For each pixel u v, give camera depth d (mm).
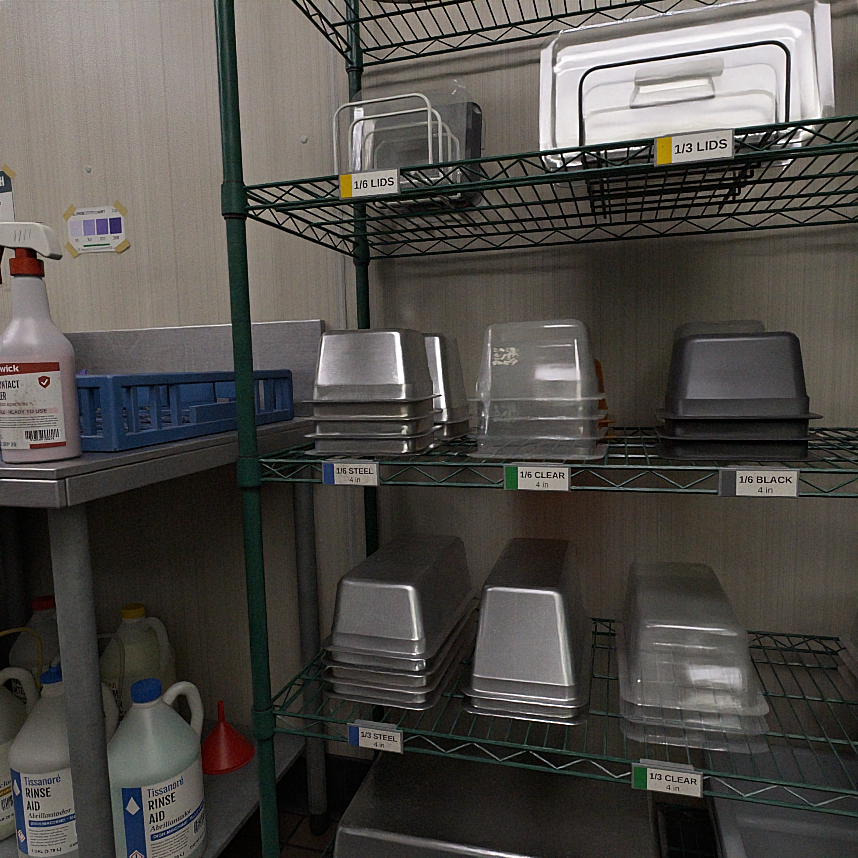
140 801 993
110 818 808
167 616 1545
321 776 1387
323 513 1399
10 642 1630
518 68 1190
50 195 1514
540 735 1313
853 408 1095
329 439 909
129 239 1465
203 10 1355
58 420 761
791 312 1106
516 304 1236
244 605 1480
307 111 1314
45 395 749
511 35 1187
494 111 1210
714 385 766
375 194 794
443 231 1261
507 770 1133
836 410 1102
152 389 906
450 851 958
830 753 1095
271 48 1321
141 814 995
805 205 1083
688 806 1209
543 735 1311
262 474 922
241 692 1508
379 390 883
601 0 1138
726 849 889
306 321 1337
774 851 1047
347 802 1444
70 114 1475
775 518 1147
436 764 1156
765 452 755
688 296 1149
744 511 1160
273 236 1364
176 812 1020
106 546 1575
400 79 1253
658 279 1160
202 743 1352
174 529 1513
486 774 1123
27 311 753
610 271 1182
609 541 1233
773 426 750
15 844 1115
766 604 1166
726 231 1088
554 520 1259
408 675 909
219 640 1510
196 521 1493
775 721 1182
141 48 1406
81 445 804
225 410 1073
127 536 1554
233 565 1477
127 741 1014
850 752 1152
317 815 1394
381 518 1361
